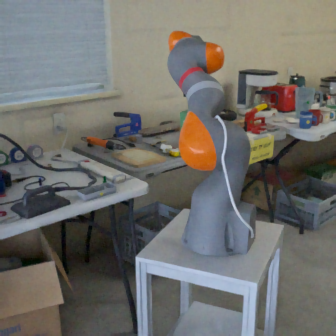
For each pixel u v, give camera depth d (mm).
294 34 3743
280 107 3334
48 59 2452
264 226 1767
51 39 2430
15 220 1599
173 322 2225
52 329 2055
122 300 2399
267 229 1743
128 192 1868
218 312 1894
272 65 3650
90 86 2719
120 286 2523
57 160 2274
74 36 2518
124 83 2754
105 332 2158
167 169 2246
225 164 1501
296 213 3104
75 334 2145
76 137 2624
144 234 2592
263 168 2985
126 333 2150
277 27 3579
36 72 2425
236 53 3340
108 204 1814
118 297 2425
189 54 1714
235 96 3446
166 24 2856
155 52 2852
